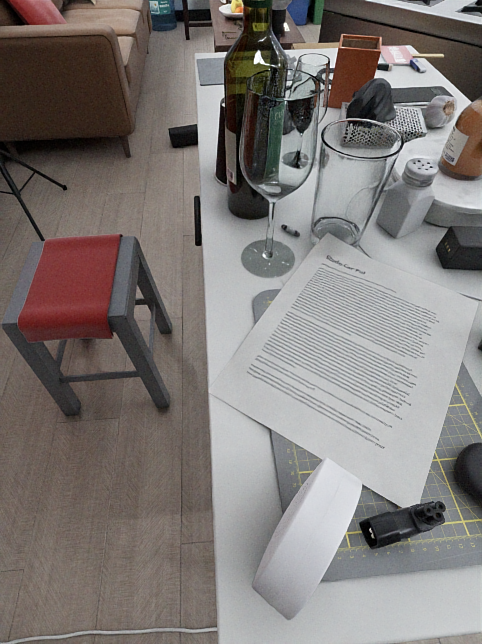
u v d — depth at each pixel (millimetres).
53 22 1753
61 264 889
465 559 283
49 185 1892
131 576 889
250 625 263
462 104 769
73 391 1101
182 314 1378
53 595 867
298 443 337
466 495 311
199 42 3199
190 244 1612
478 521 299
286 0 565
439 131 699
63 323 786
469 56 1197
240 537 296
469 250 447
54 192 1855
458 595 273
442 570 282
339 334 411
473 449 313
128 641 817
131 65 1883
